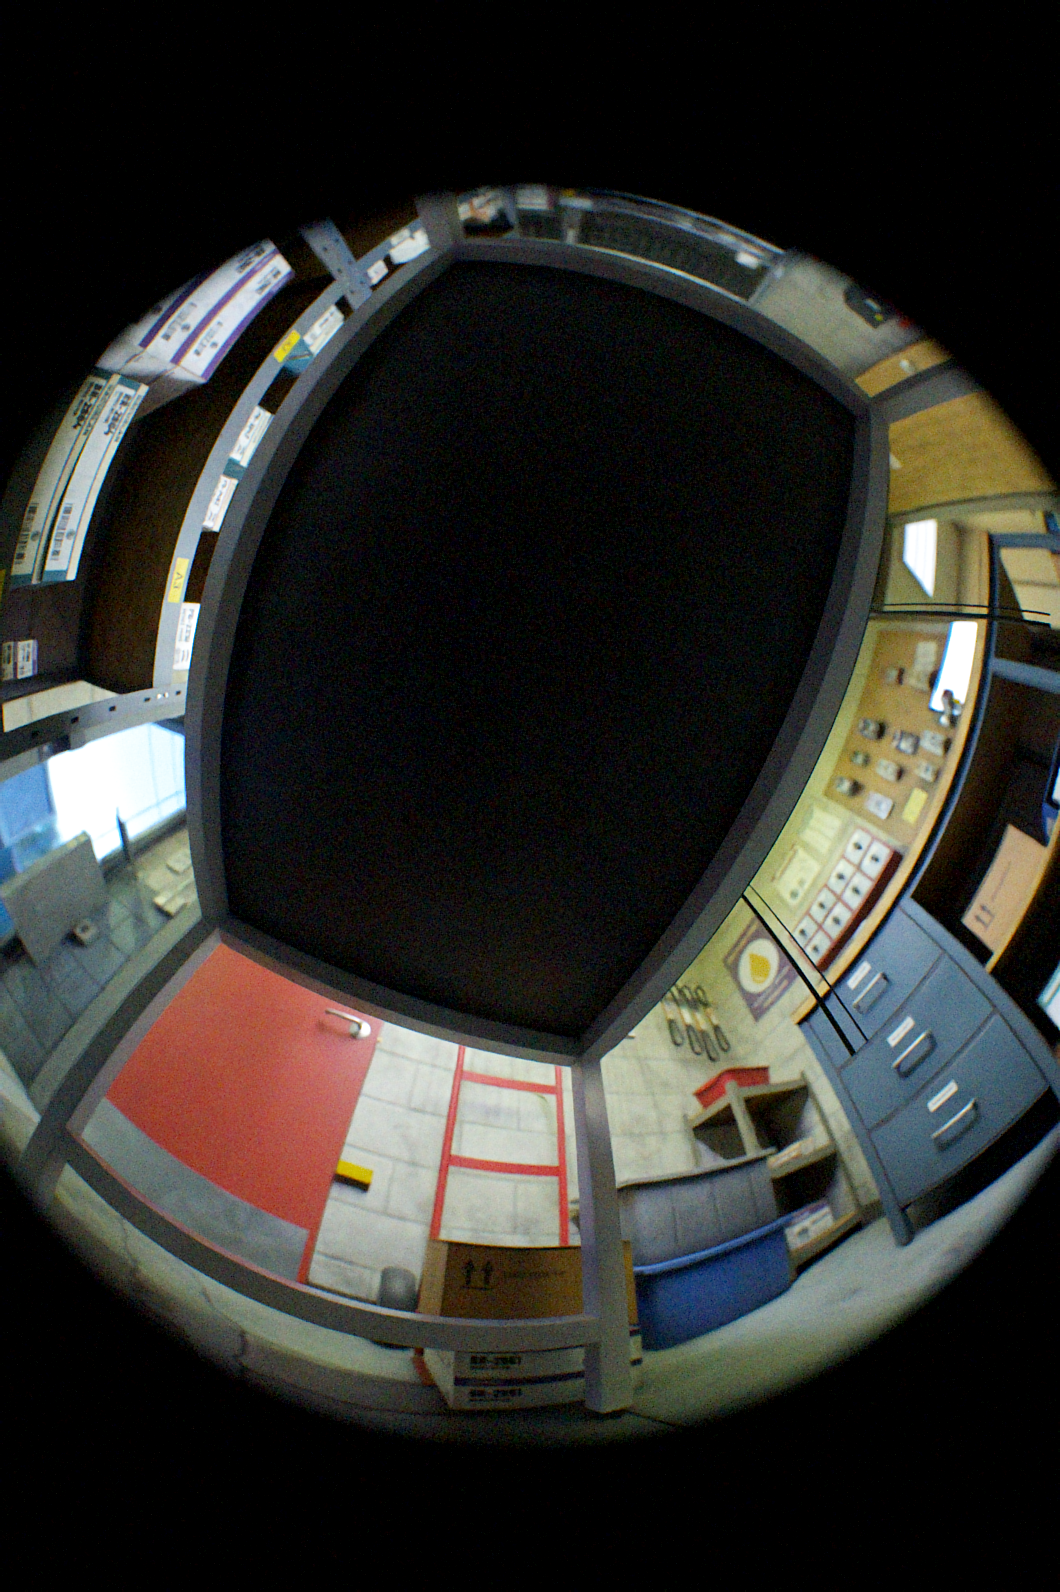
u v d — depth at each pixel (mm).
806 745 369
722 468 269
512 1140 929
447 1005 628
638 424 254
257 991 952
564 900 521
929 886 604
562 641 383
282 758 441
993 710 370
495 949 562
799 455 231
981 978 269
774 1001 1469
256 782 456
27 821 1159
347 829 483
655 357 187
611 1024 575
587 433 267
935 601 1418
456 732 428
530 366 214
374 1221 519
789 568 318
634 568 343
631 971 581
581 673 397
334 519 313
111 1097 303
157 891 1136
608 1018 594
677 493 296
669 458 274
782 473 254
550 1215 677
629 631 375
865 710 1292
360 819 476
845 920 1031
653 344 171
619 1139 1000
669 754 432
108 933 783
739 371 170
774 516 289
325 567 340
